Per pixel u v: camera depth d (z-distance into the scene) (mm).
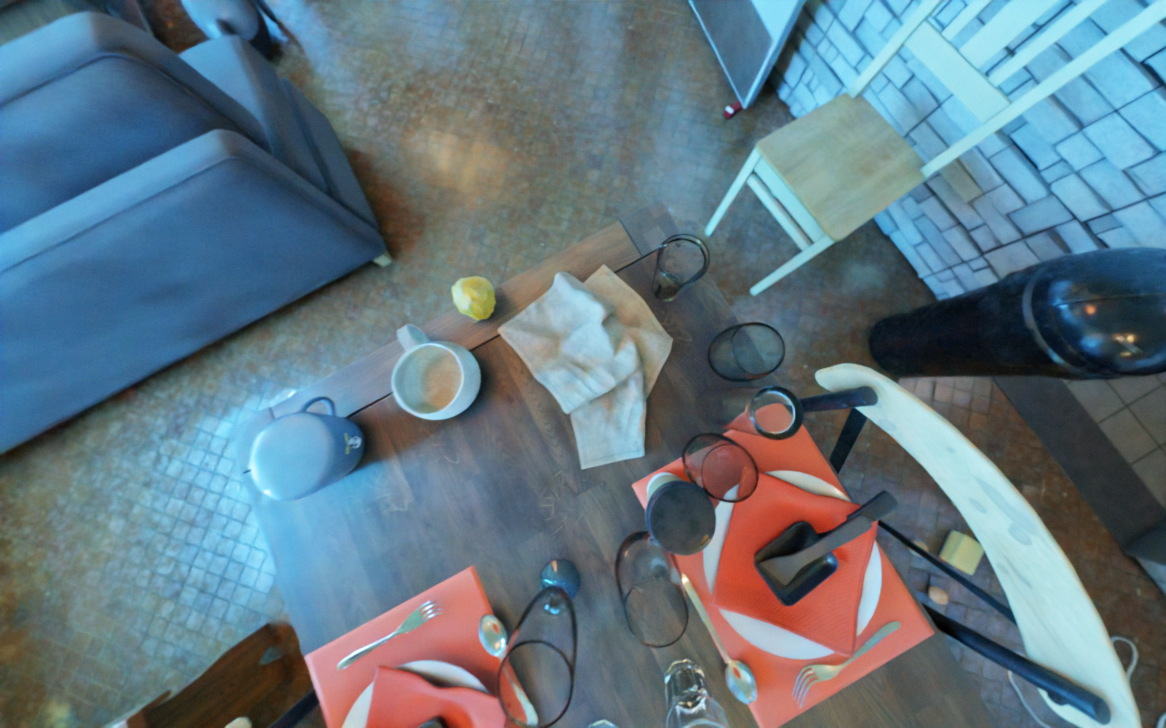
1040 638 334
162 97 685
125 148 719
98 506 1217
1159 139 662
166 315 999
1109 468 1096
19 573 1191
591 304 422
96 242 745
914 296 1212
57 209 715
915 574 1075
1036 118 785
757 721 375
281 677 1090
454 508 424
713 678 384
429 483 430
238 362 1279
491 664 395
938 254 1129
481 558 414
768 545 379
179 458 1231
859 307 1213
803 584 379
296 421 373
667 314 451
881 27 958
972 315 840
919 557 1082
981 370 875
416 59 1460
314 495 434
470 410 442
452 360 444
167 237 807
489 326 459
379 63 1463
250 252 950
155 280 884
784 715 375
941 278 1156
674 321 449
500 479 427
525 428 436
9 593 1182
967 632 384
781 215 907
